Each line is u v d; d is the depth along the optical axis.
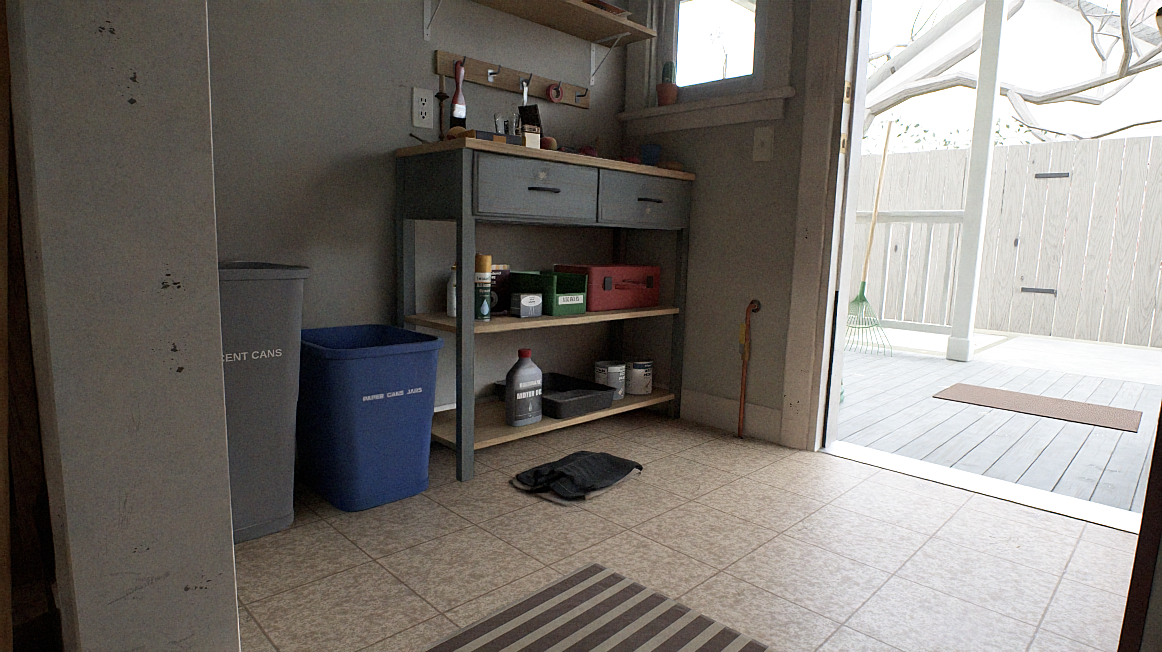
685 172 2.204
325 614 1.085
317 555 1.285
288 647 0.994
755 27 2.111
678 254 2.277
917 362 3.699
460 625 1.068
